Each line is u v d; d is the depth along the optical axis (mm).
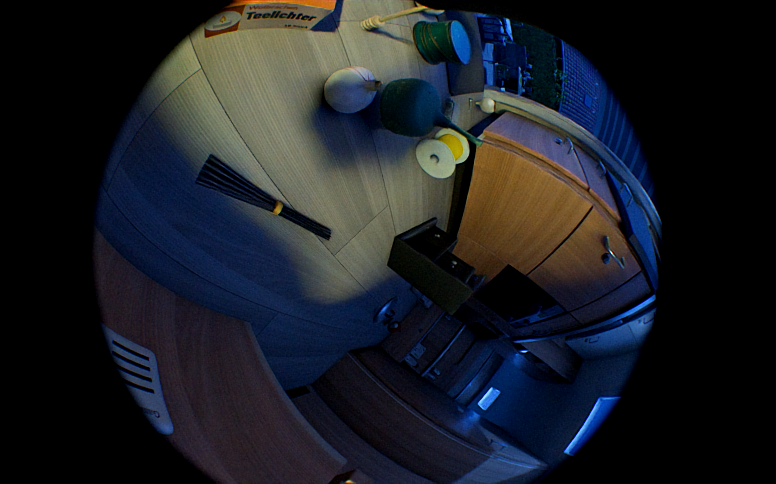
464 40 91
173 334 62
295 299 281
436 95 129
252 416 75
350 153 206
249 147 113
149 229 52
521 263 466
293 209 193
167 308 72
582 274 233
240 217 144
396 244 428
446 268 387
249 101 82
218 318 153
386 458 348
